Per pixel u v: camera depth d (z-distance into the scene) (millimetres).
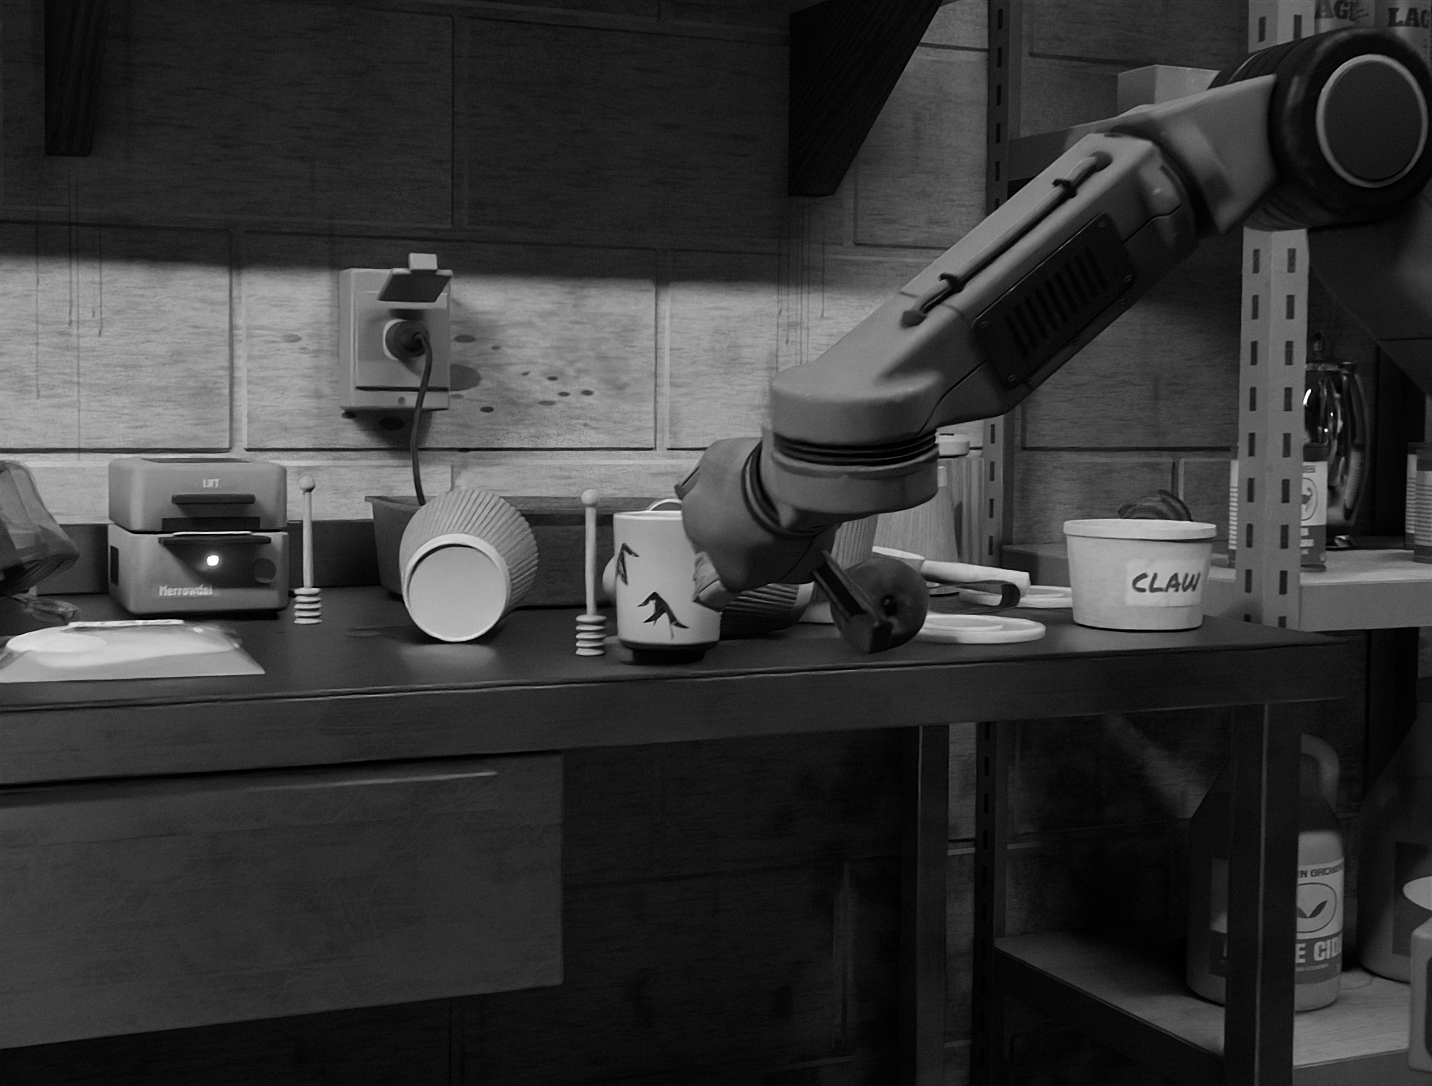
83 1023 1141
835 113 1874
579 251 1888
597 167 1892
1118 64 2121
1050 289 996
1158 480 2166
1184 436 2176
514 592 1419
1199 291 2173
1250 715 1516
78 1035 1140
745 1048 2002
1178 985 1938
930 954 1999
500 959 1239
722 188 1944
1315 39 1033
